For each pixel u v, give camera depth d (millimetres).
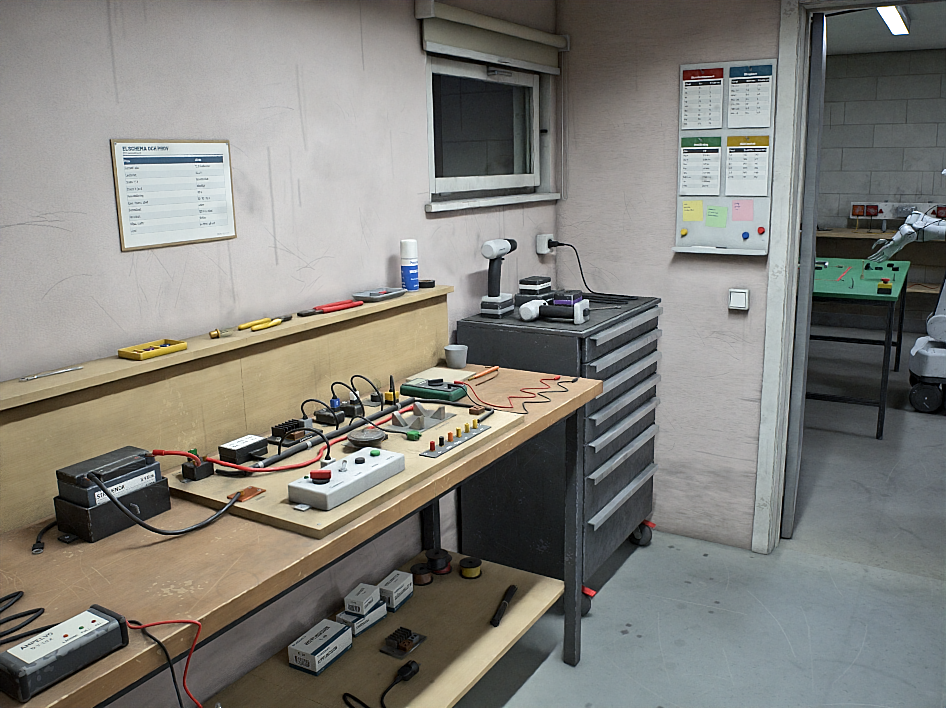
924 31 5671
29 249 1483
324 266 2182
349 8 2163
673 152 3049
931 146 6734
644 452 3091
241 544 1341
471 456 1731
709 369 3142
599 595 2893
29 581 1222
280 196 2018
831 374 5776
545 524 2691
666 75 3005
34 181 1478
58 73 1494
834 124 7093
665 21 2967
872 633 2602
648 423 3098
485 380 2316
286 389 1962
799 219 2940
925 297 6986
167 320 1765
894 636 2580
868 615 2708
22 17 1424
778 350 2979
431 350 2482
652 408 3040
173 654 1084
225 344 1753
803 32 2775
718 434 3174
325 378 2080
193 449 1591
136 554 1309
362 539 1421
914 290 6596
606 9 3071
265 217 1982
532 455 2665
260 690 1976
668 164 3068
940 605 2750
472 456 1731
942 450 4223
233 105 1861
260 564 1272
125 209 1644
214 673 1975
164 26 1681
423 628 2239
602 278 3299
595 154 3210
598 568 3087
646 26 3006
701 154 2979
